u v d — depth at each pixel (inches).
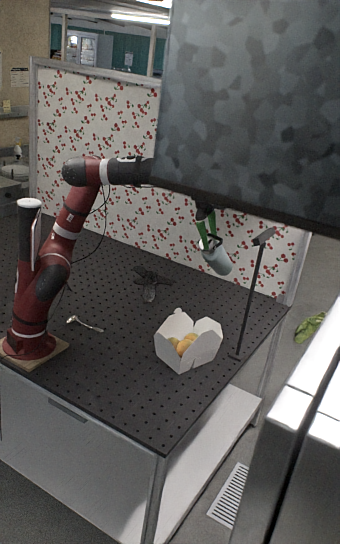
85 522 87.59
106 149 113.67
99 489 83.62
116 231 120.02
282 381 132.32
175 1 17.51
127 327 85.71
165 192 108.87
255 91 17.08
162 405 68.82
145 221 114.37
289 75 16.34
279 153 17.35
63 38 429.06
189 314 92.40
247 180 18.30
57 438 92.72
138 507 81.38
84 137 115.95
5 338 76.67
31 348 73.73
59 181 124.73
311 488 21.90
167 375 74.94
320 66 15.76
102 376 72.82
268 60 16.53
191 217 107.38
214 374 76.61
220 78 17.57
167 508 81.89
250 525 24.60
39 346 74.38
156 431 64.05
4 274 97.66
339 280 197.57
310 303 176.07
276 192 17.87
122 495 83.11
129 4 218.51
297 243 96.41
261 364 138.26
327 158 16.57
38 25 158.10
